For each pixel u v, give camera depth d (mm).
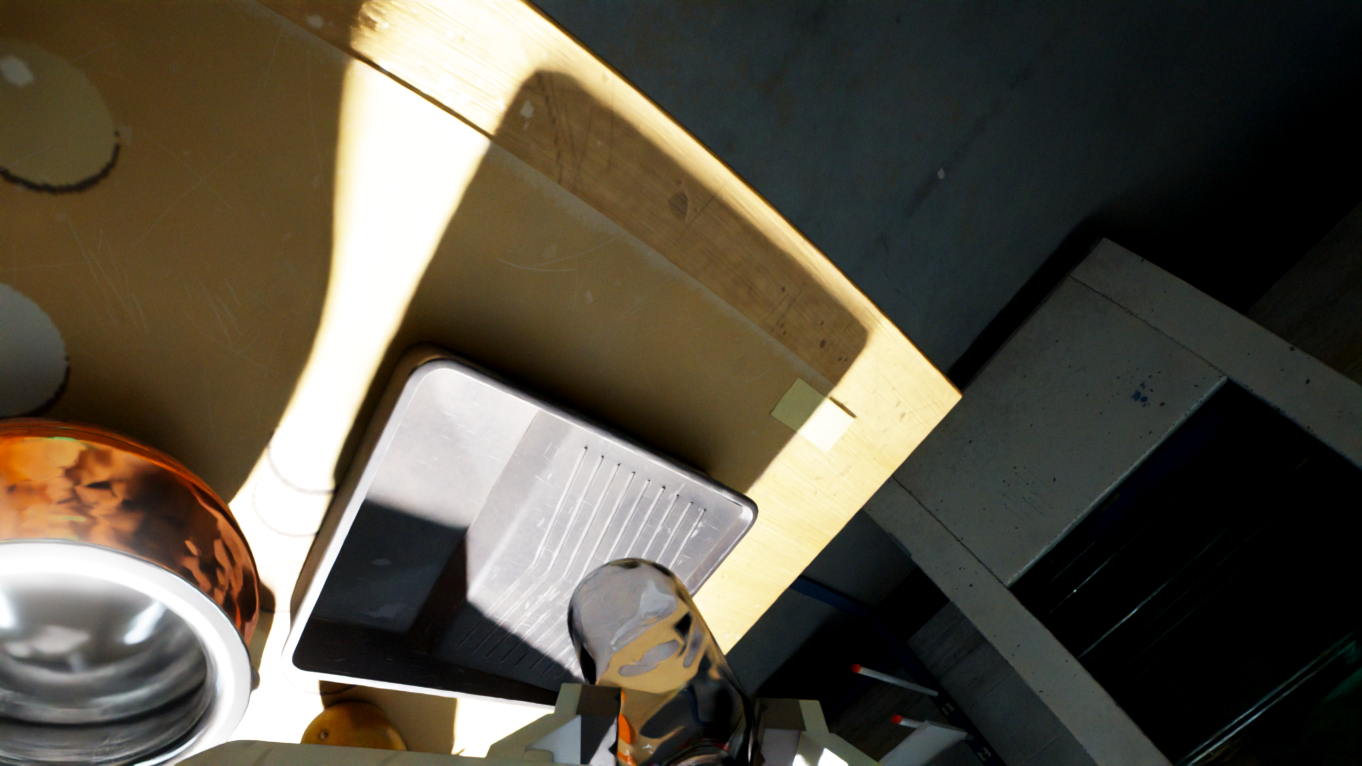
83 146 190
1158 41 1049
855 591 2148
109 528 224
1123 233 1378
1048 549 1375
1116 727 1258
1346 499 1287
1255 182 1365
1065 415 1336
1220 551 1523
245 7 178
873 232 1213
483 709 500
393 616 401
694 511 383
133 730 303
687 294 310
